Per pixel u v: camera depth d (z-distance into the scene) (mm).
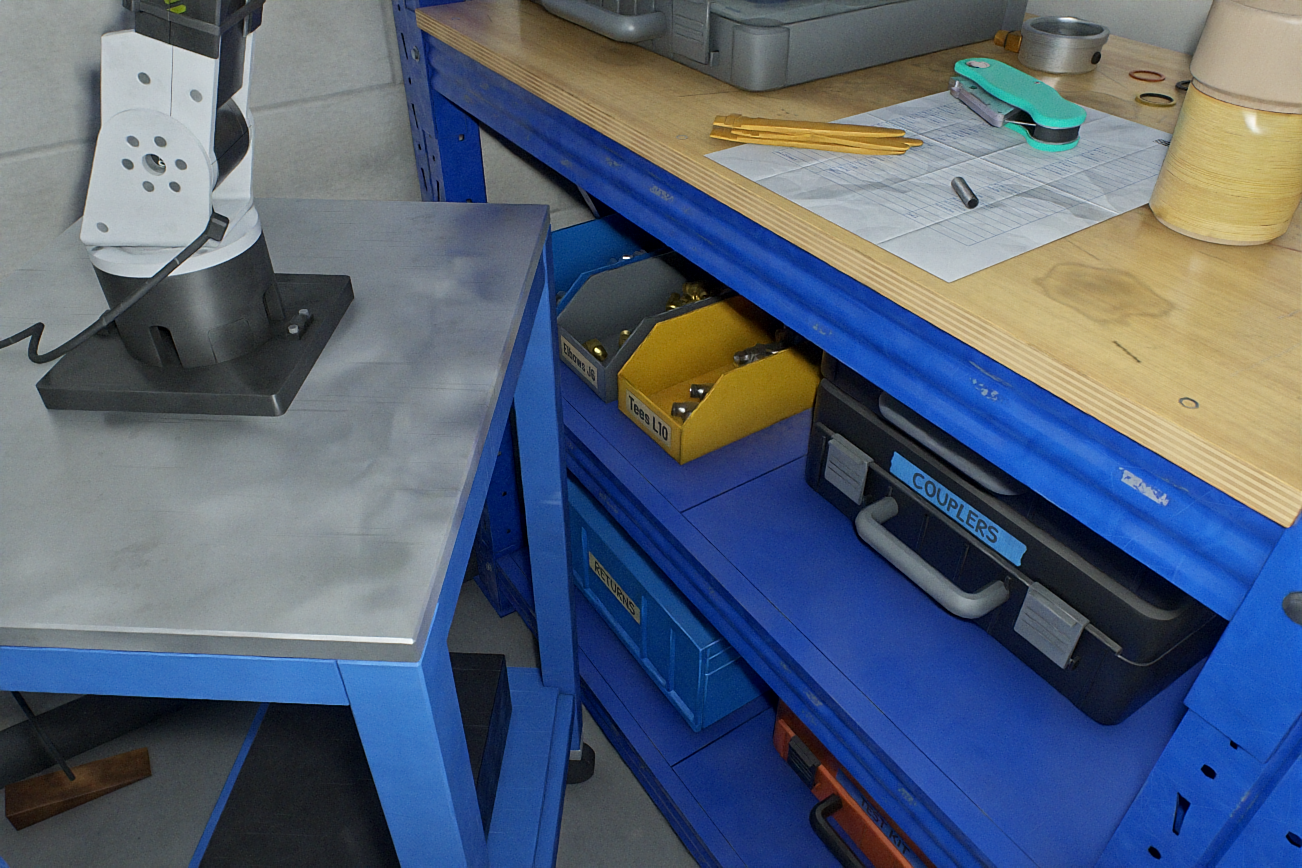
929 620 766
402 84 1045
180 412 534
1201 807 448
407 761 461
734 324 1030
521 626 1451
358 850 835
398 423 527
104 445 511
